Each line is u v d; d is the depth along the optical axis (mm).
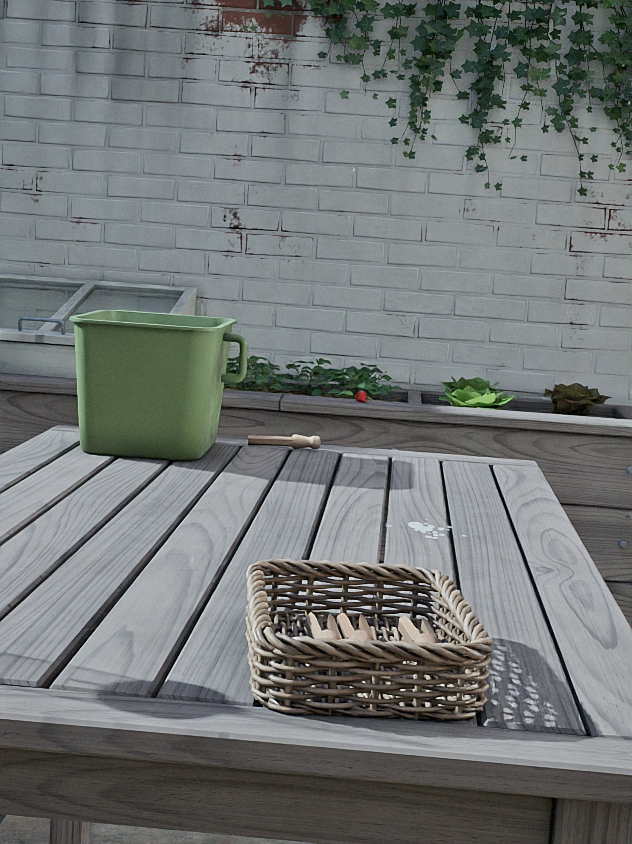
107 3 4344
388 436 3695
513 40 4236
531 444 3672
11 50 4384
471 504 1781
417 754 909
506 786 907
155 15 4339
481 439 3679
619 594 3708
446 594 1114
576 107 4291
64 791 986
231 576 1327
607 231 4336
